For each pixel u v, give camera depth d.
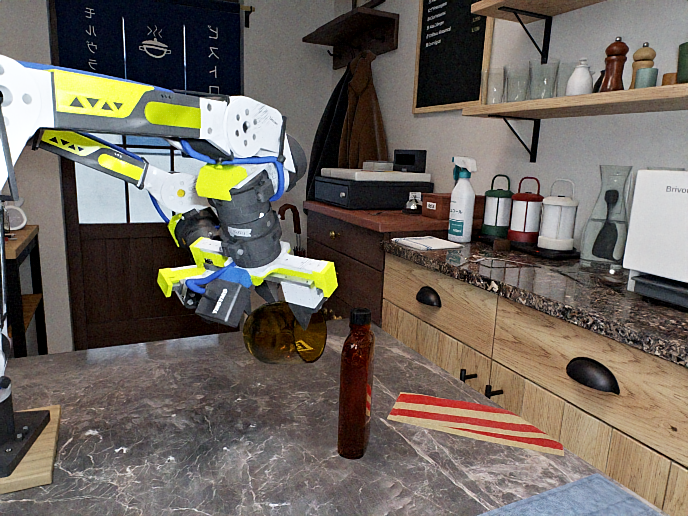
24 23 2.169
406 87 2.105
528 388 0.974
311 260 0.534
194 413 0.824
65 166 2.452
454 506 0.628
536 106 1.199
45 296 2.416
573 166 1.362
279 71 2.673
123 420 0.794
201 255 0.592
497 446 0.765
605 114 1.249
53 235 2.378
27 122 0.292
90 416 0.802
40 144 0.615
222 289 0.513
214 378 0.953
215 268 0.595
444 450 0.748
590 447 0.851
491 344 1.065
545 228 1.297
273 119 0.492
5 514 0.584
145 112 0.362
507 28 1.560
